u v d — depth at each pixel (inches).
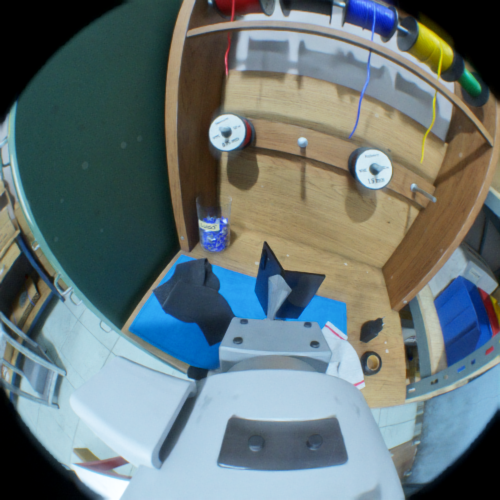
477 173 4.85
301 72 10.33
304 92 11.17
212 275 17.29
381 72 7.23
